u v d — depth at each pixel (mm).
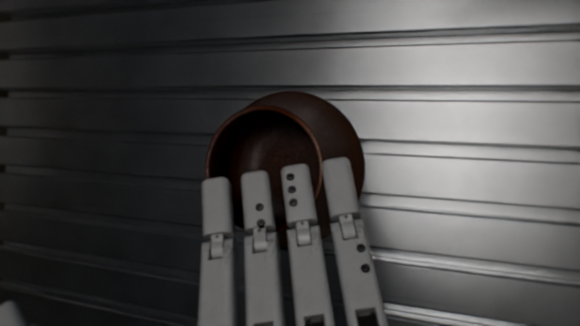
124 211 336
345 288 159
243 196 189
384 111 269
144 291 331
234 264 176
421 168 262
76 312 354
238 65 302
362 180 251
